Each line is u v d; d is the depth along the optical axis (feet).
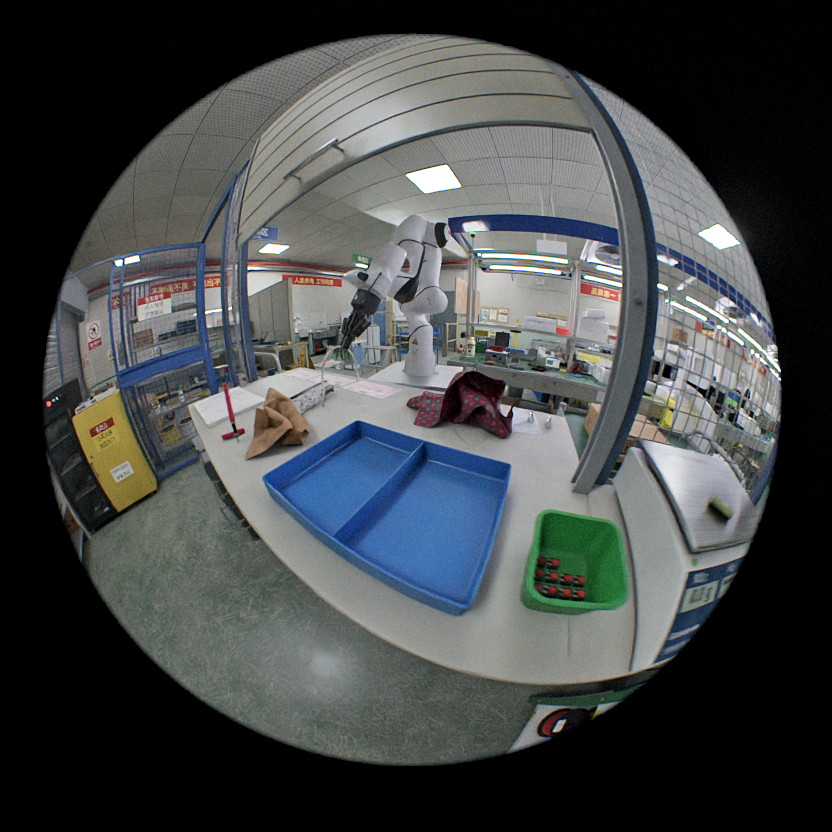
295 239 11.448
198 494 3.495
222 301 2.664
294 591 2.206
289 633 1.500
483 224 4.250
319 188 5.994
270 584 2.192
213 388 4.961
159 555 1.506
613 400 0.663
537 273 7.858
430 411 1.713
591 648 0.176
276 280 16.397
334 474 1.042
